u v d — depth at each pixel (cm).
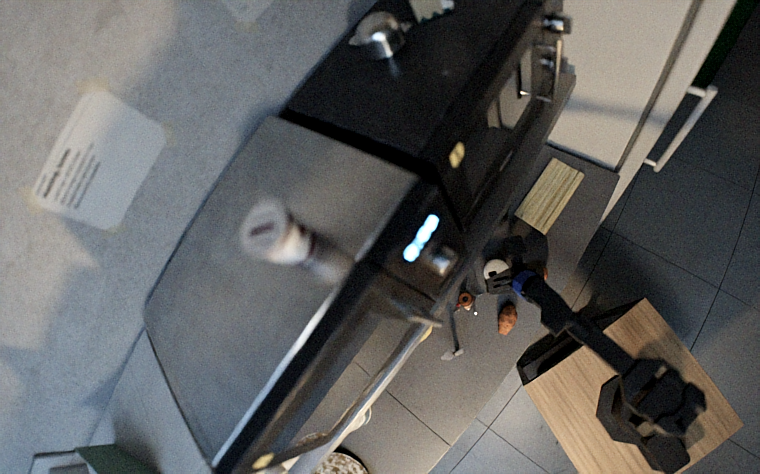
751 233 106.9
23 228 33.0
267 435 33.0
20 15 22.6
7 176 29.0
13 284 34.2
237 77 48.4
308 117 51.8
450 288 56.9
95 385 52.3
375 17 43.9
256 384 34.6
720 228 116.0
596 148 77.6
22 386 39.6
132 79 36.4
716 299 108.5
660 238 130.9
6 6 21.1
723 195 118.9
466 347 81.2
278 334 35.6
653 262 129.5
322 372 34.9
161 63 38.2
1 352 35.2
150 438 43.2
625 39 45.2
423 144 38.1
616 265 138.6
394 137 40.4
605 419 64.9
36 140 30.3
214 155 52.8
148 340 51.9
